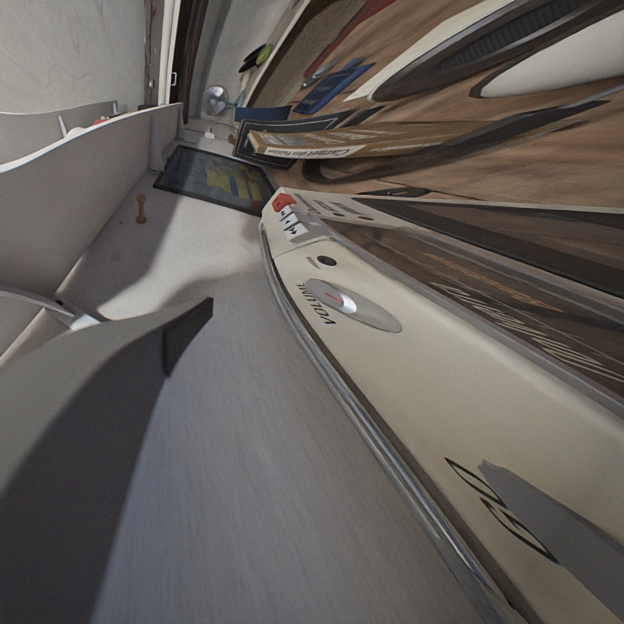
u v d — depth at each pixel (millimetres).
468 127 266
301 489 151
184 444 149
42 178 154
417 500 124
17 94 586
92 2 638
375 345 139
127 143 331
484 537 127
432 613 147
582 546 105
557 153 244
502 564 126
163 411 154
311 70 1038
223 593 135
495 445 120
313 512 149
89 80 721
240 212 399
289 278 185
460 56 290
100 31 674
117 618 131
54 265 205
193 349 178
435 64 291
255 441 155
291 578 140
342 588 142
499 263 155
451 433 127
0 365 179
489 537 126
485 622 143
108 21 683
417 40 391
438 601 149
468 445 124
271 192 472
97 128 220
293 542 143
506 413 118
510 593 157
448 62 292
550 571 119
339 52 538
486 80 240
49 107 666
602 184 228
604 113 245
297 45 1109
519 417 117
